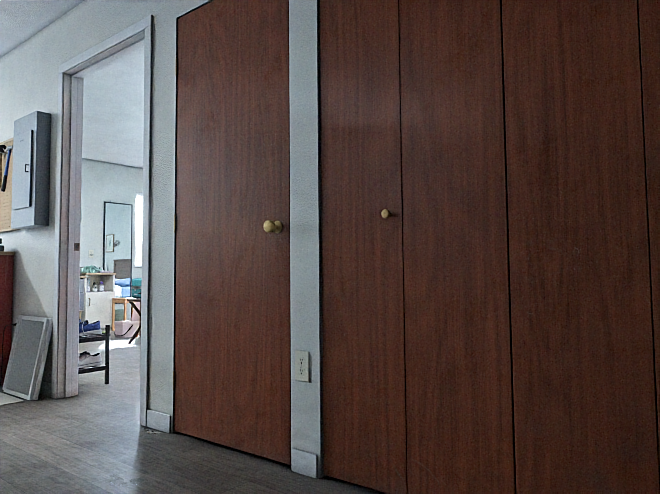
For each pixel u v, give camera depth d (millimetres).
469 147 1598
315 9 2002
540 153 1465
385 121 1793
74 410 2897
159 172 2606
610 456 1326
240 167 2238
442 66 1666
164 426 2478
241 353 2186
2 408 2956
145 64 2704
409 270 1710
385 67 1802
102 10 3034
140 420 2599
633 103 1327
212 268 2326
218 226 2312
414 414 1677
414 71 1729
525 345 1469
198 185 2413
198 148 2425
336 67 1937
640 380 1293
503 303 1513
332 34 1956
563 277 1414
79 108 3367
